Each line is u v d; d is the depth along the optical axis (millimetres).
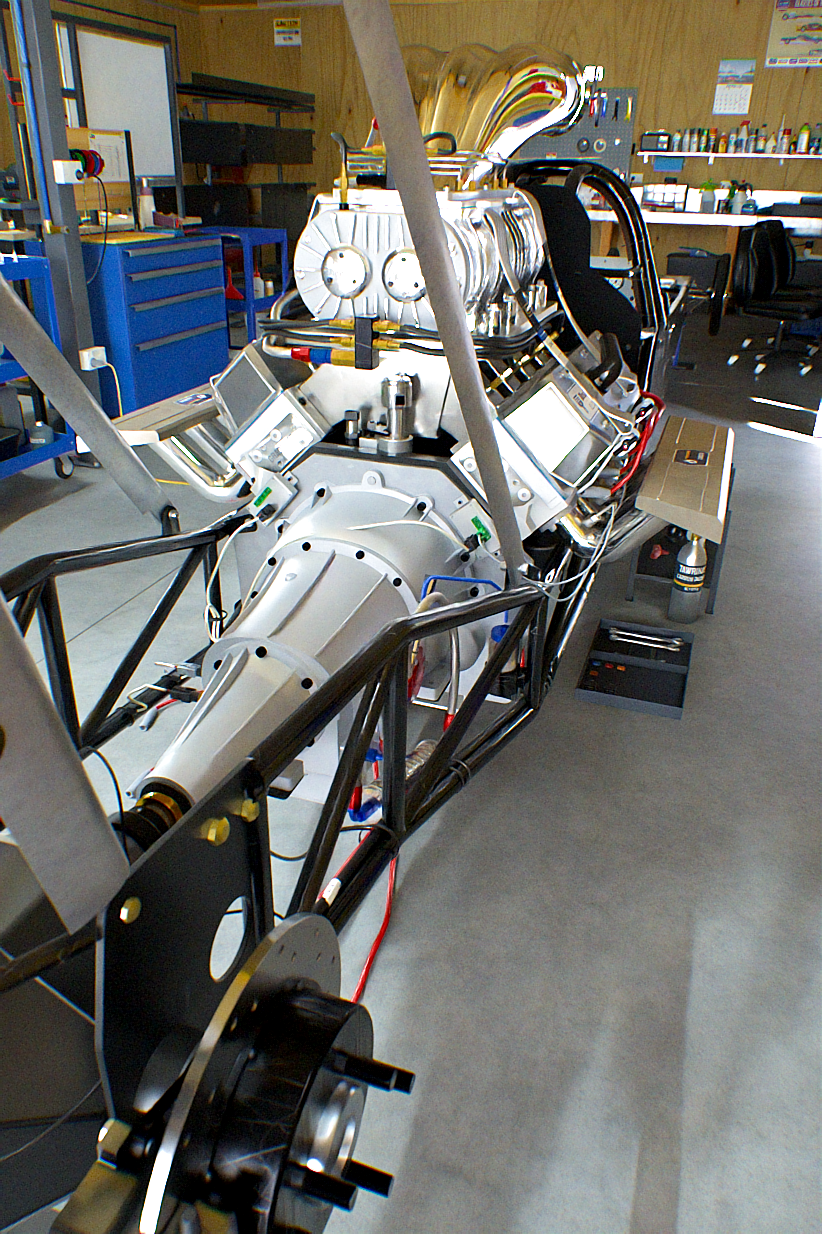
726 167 8299
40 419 4331
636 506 1410
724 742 2128
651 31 8062
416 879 1701
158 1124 582
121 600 2745
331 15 8884
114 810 1863
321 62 9093
